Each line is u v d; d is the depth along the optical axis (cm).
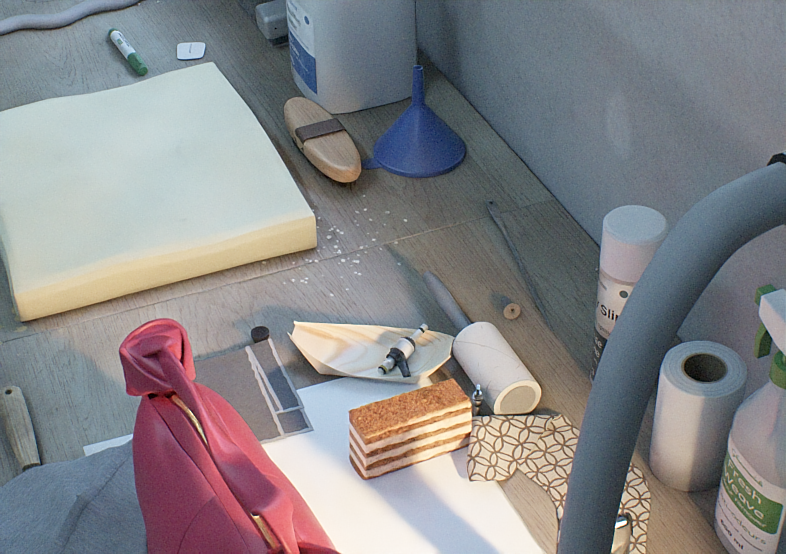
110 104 192.4
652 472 140.0
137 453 131.5
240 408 149.5
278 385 152.7
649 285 73.6
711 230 71.9
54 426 148.9
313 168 185.2
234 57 210.7
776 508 122.1
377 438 138.5
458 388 142.7
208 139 184.2
